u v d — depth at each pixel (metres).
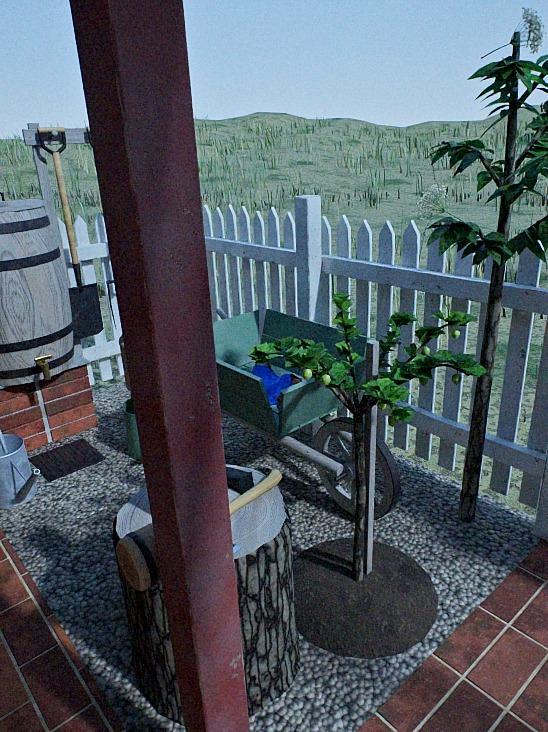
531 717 1.271
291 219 2.403
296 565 1.723
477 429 1.777
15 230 2.150
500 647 1.446
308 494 2.115
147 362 0.675
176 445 0.711
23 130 2.432
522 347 1.745
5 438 2.210
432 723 1.268
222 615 0.861
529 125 1.489
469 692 1.334
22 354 2.294
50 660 1.473
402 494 2.087
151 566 0.862
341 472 1.891
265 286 2.680
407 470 2.236
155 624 1.201
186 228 0.636
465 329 1.886
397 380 1.323
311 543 1.856
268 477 1.375
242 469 1.470
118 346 3.062
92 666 1.450
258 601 1.211
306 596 1.595
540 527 1.809
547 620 1.520
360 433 1.438
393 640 1.457
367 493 1.534
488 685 1.348
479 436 1.783
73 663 1.466
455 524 1.912
